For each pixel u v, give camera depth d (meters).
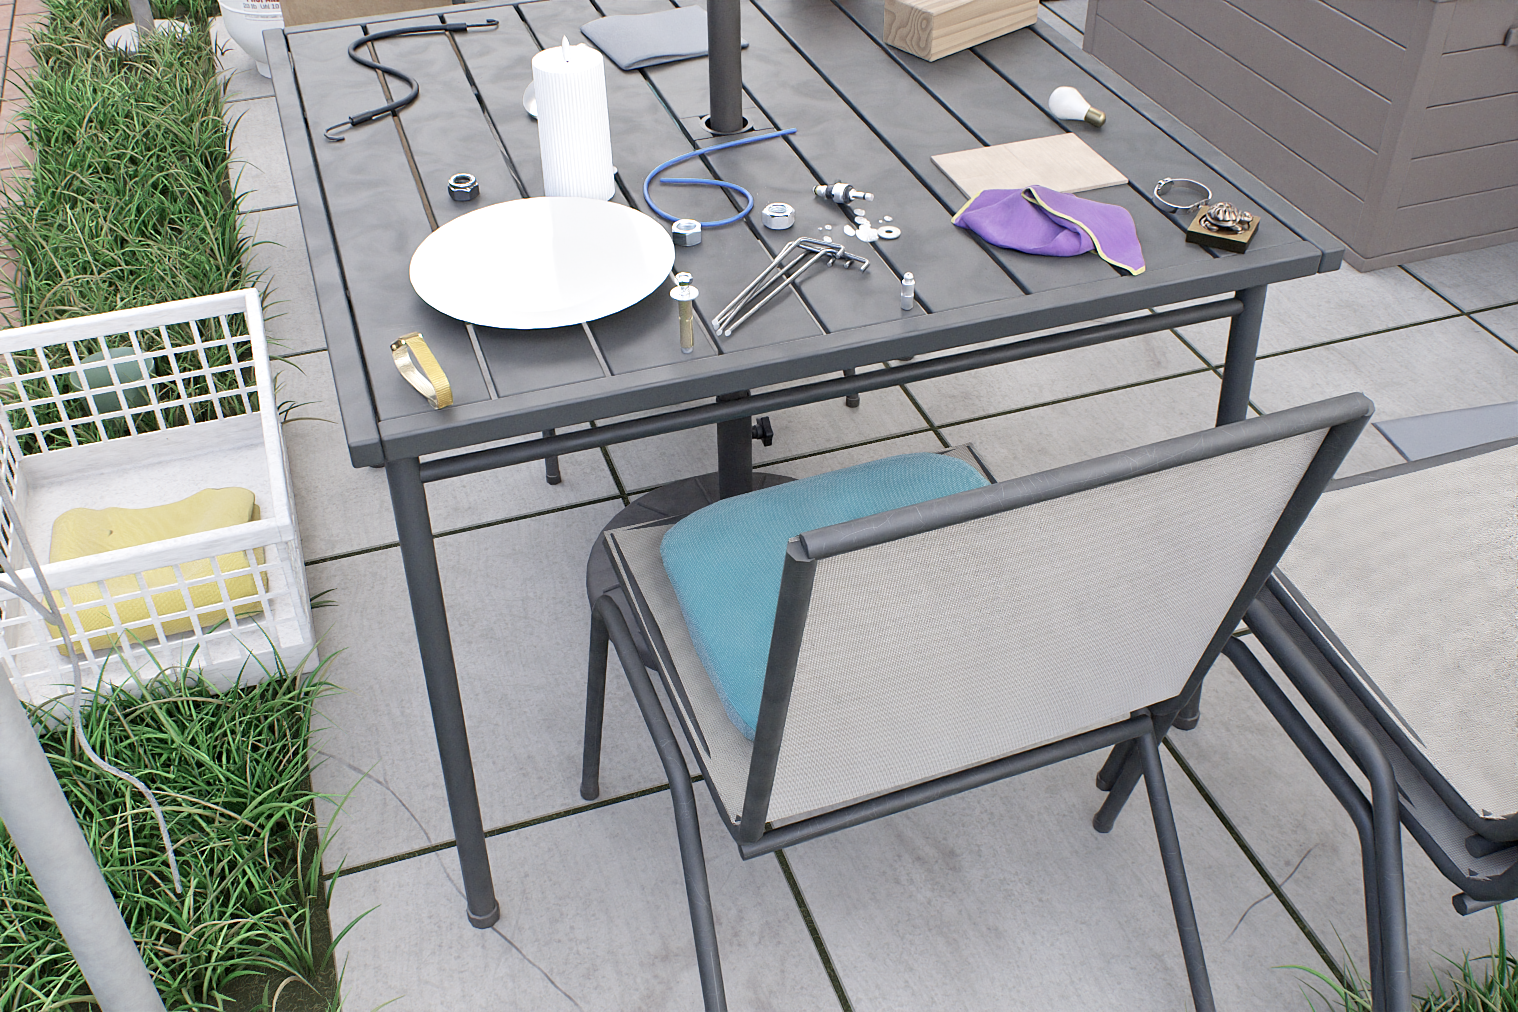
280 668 2.023
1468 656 1.365
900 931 1.709
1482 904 1.277
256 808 1.742
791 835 1.342
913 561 1.003
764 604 1.439
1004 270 1.475
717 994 1.408
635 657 1.486
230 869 1.793
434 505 2.334
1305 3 2.842
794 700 1.099
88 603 1.860
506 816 1.848
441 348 1.365
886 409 2.520
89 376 2.527
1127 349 2.657
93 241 2.804
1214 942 1.691
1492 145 2.765
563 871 1.781
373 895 1.758
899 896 1.746
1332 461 1.086
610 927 1.718
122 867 1.676
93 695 1.948
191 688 1.962
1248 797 1.855
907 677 1.129
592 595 2.121
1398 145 2.685
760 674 1.376
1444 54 2.597
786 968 1.673
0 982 1.675
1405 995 1.318
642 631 1.494
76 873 1.213
